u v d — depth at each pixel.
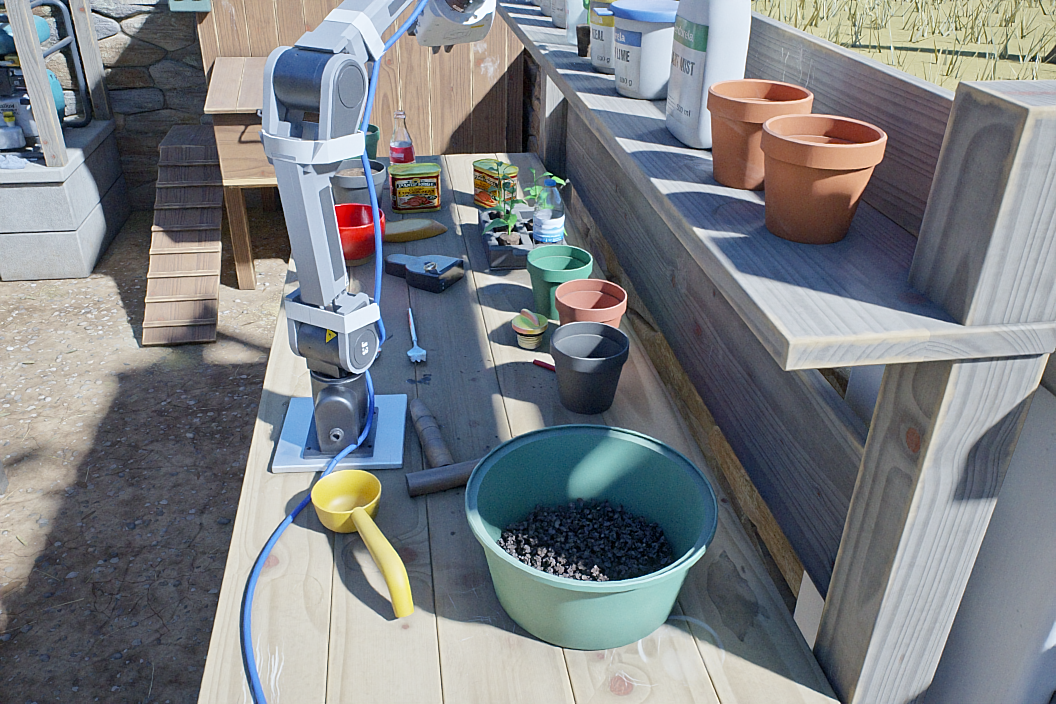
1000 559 0.711
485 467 0.841
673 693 0.738
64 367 2.836
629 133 0.930
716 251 0.651
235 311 3.215
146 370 2.835
